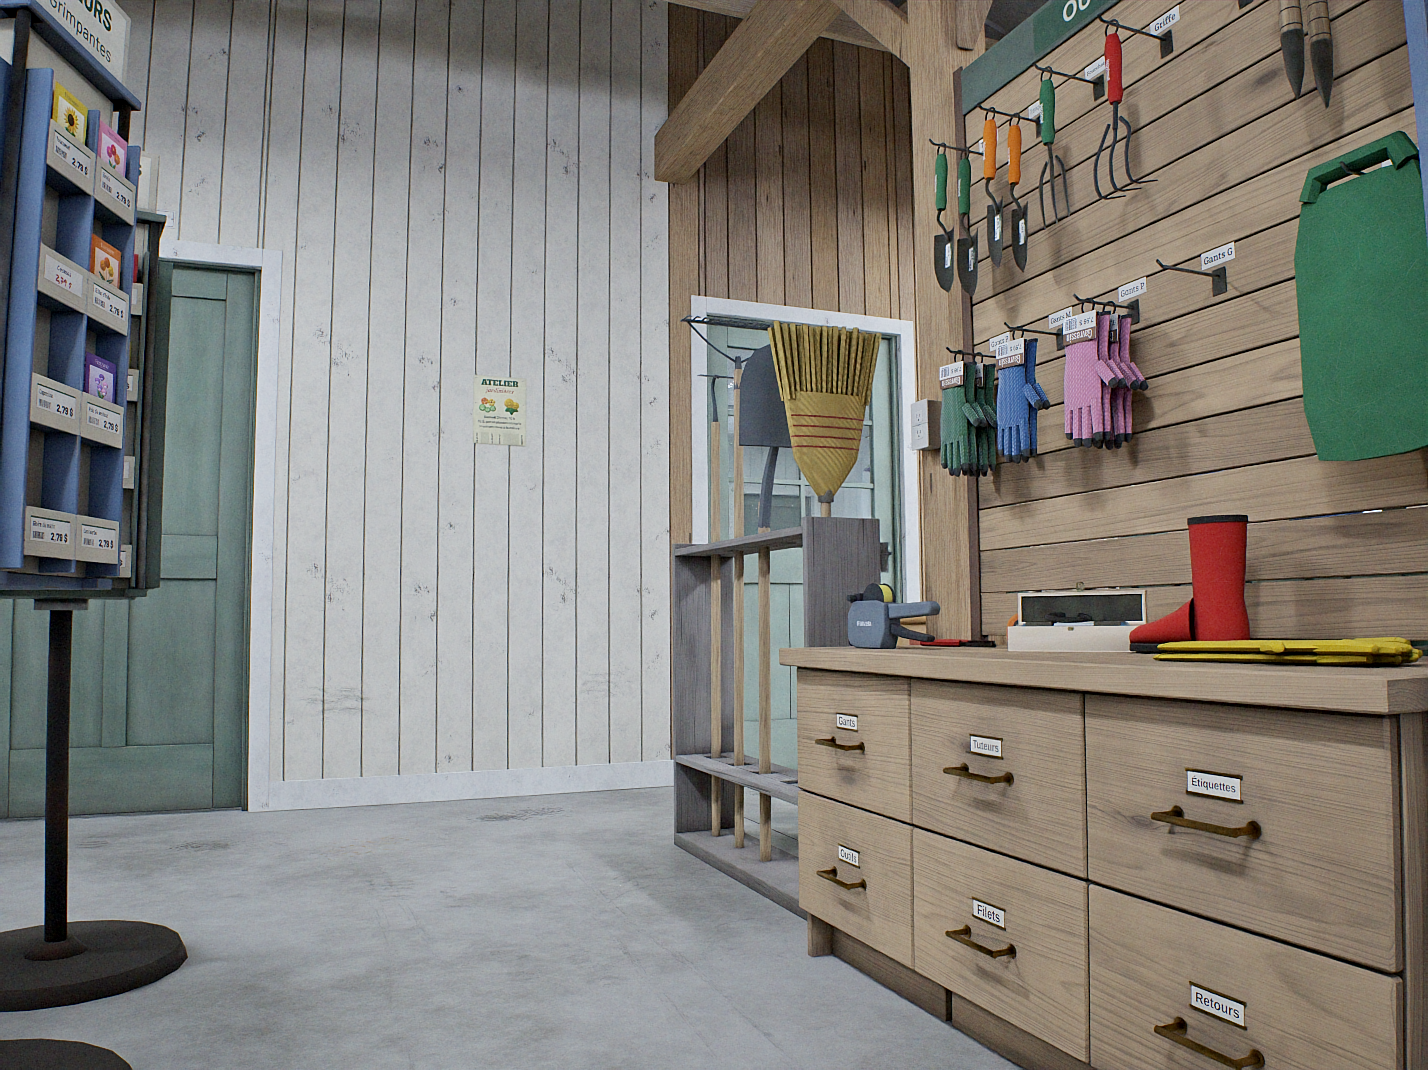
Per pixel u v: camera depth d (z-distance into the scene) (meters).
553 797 4.097
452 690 4.061
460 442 4.142
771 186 4.757
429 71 4.198
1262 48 1.641
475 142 4.251
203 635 3.800
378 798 3.920
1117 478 1.943
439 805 3.918
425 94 4.186
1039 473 2.152
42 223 1.408
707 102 3.953
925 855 1.716
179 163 3.815
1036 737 1.466
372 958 2.121
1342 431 1.379
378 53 4.138
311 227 3.982
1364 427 1.347
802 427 2.518
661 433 4.467
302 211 3.973
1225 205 1.713
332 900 2.567
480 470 4.165
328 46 4.052
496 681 4.128
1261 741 1.116
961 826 1.626
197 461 3.835
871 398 4.953
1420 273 1.276
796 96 4.844
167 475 3.792
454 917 2.427
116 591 2.020
